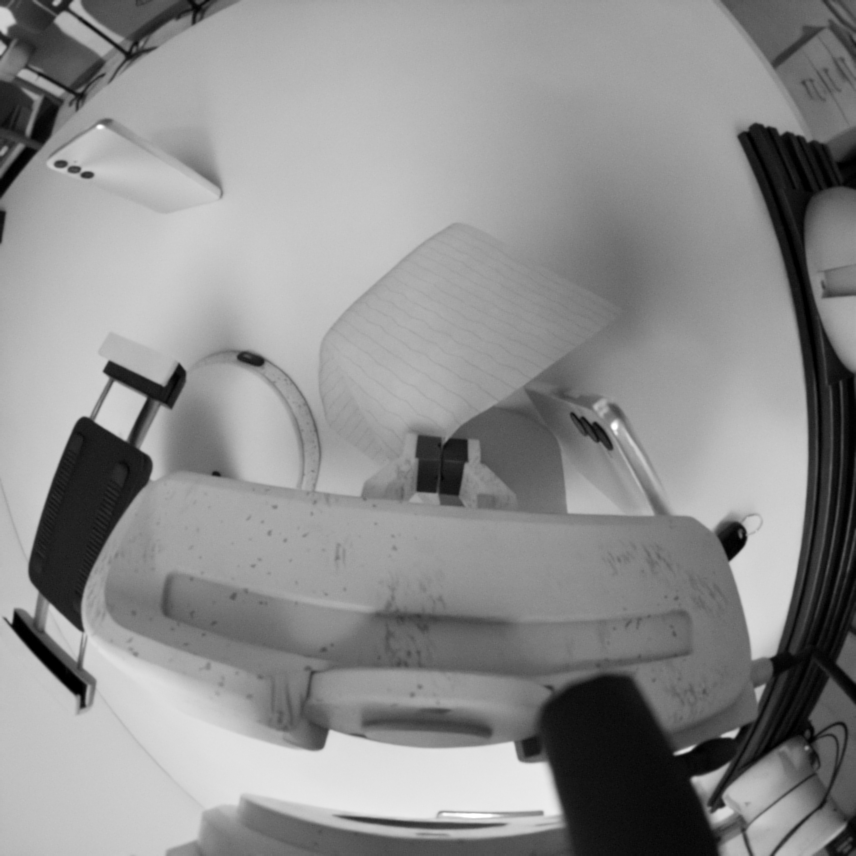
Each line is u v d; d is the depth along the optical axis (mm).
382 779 380
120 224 287
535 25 238
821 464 272
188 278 295
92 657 390
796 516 301
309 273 291
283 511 108
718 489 301
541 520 115
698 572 98
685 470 300
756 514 291
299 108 266
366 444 307
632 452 132
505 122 263
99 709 387
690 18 210
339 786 390
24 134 804
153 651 58
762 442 292
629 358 289
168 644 61
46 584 119
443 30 245
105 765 313
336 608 88
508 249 233
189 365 306
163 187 229
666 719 63
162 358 158
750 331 278
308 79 260
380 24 245
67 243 291
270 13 240
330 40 250
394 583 94
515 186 273
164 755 425
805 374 276
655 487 134
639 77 242
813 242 202
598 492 306
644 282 279
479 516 115
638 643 83
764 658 81
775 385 283
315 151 274
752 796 269
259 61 255
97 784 262
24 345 314
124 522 90
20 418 330
